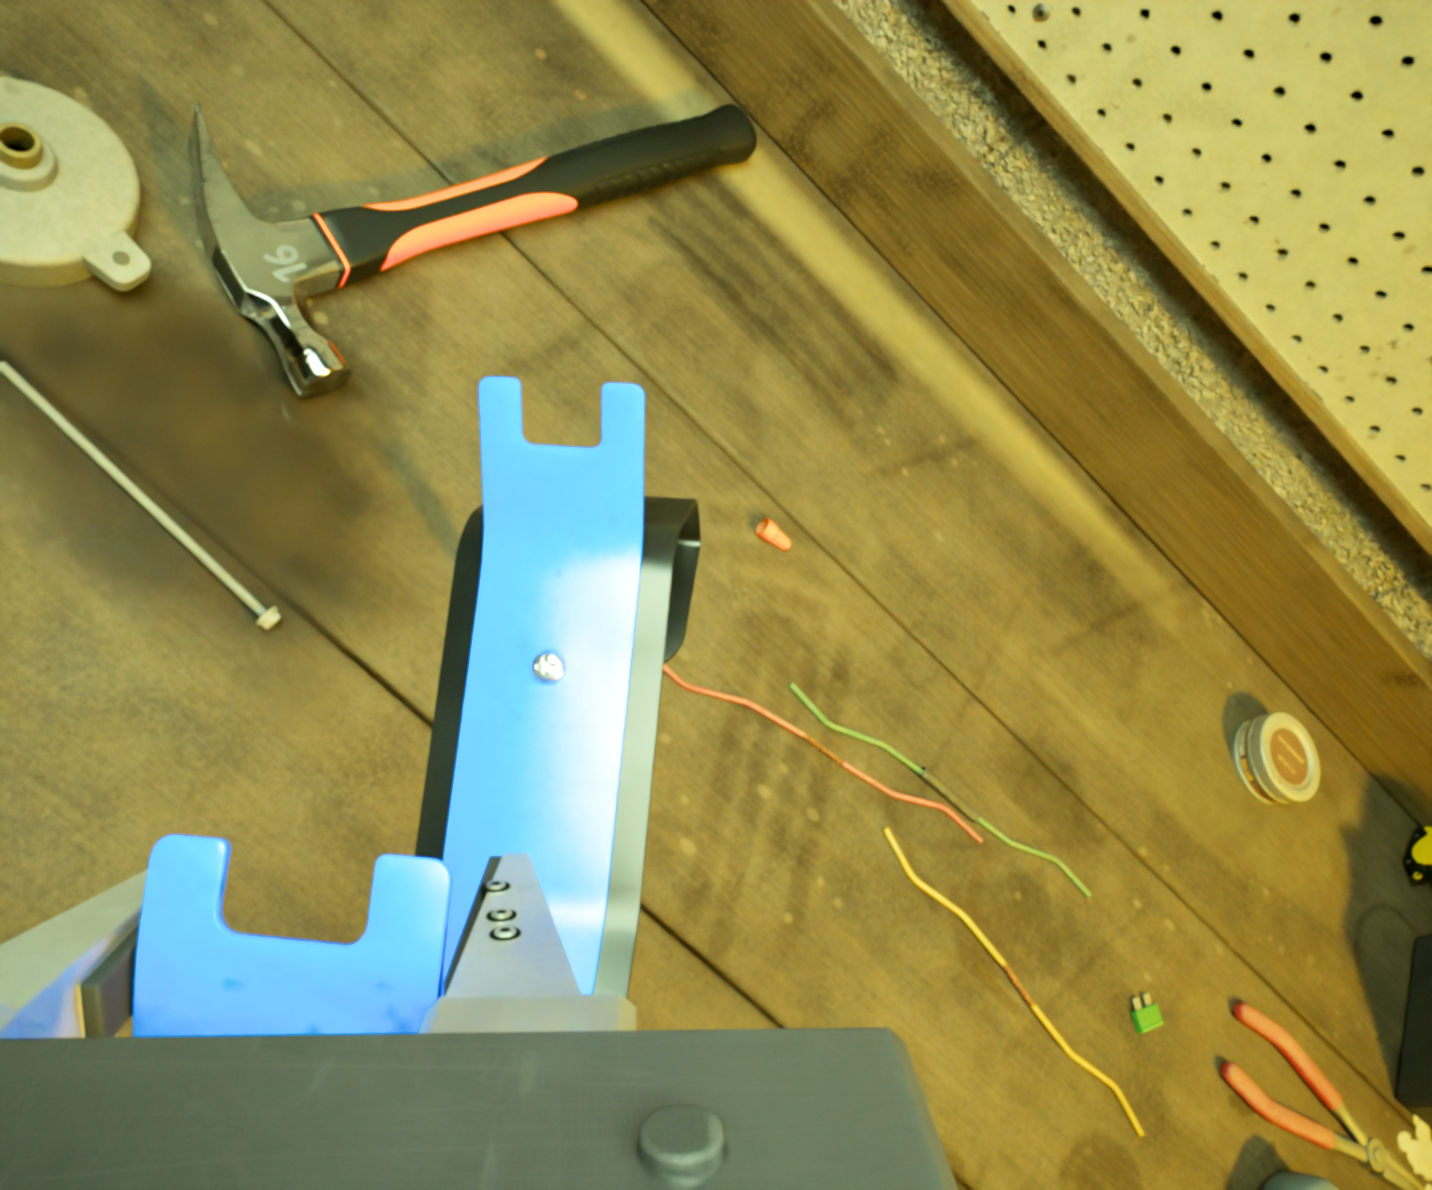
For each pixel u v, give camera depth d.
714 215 0.680
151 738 0.440
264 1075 0.084
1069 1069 0.614
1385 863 0.815
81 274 0.476
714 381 0.640
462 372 0.560
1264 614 0.785
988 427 0.746
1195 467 0.731
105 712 0.435
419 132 0.592
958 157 0.672
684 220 0.667
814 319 0.696
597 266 0.623
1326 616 0.759
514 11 0.651
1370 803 0.829
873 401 0.699
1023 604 0.710
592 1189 0.073
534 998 0.107
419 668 0.502
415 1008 0.123
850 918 0.574
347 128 0.570
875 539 0.664
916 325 0.742
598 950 0.224
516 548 0.245
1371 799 0.831
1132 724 0.726
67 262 0.463
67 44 0.510
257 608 0.468
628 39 0.690
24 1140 0.077
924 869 0.607
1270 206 0.613
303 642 0.479
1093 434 0.755
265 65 0.558
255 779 0.454
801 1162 0.075
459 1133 0.078
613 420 0.234
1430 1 0.515
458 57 0.620
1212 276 0.657
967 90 0.682
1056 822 0.666
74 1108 0.080
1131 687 0.737
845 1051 0.088
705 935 0.531
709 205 0.681
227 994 0.125
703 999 0.521
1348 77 0.552
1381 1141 0.721
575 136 0.645
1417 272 0.598
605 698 0.237
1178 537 0.778
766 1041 0.089
